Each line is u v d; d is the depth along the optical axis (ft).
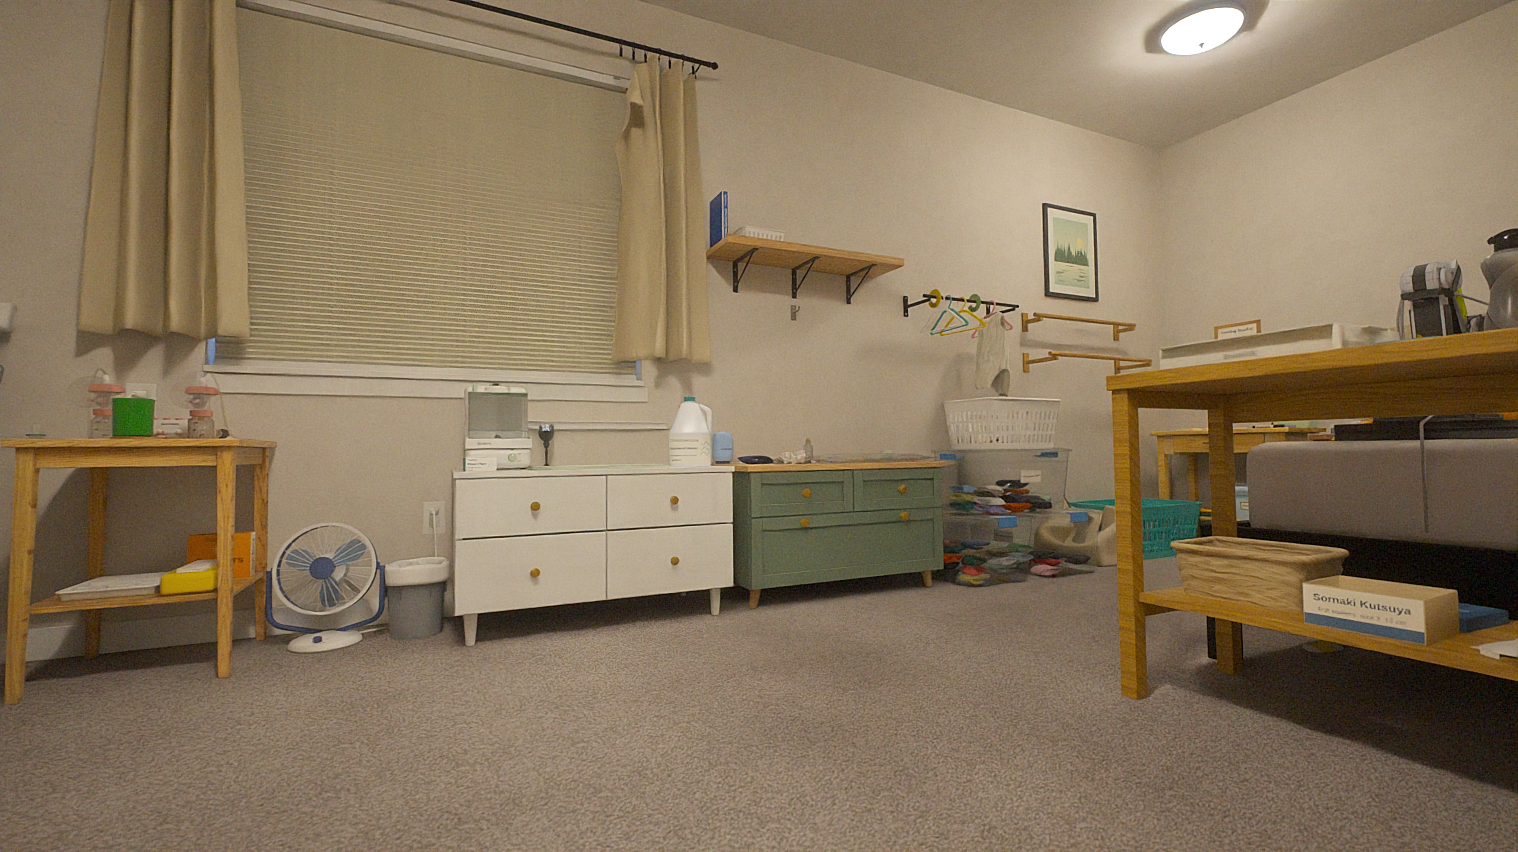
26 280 6.289
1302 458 5.410
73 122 6.479
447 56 8.103
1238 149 12.420
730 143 9.529
